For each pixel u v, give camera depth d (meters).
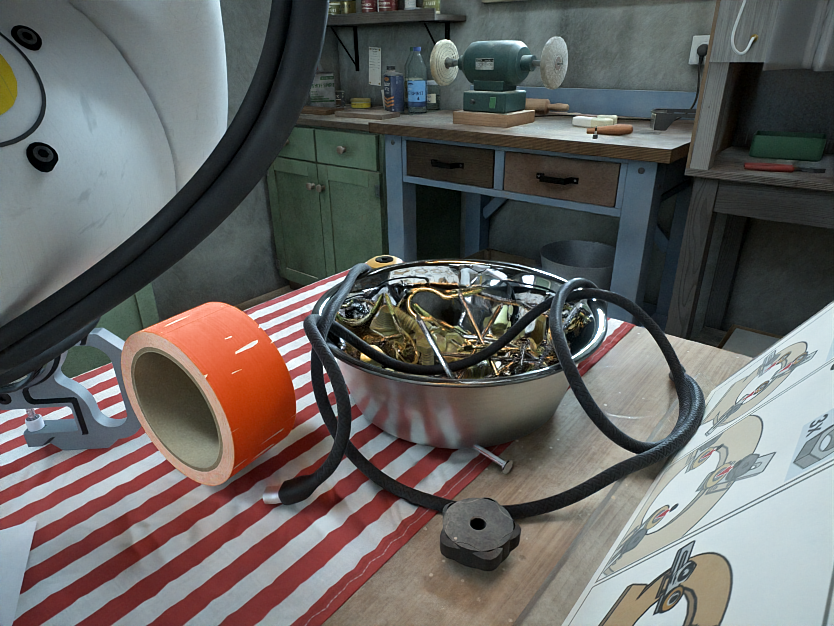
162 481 0.354
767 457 0.218
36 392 0.361
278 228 2.787
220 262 2.682
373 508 0.330
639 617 0.190
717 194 1.461
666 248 2.109
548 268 1.986
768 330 2.044
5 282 0.111
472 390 0.332
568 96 2.198
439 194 2.572
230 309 0.341
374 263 0.665
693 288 1.575
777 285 1.977
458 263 0.500
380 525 0.319
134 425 0.376
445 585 0.284
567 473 0.356
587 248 2.146
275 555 0.301
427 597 0.278
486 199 2.572
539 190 1.752
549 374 0.327
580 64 2.150
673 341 0.511
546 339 0.463
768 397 0.283
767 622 0.133
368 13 2.426
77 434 0.373
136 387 0.351
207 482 0.343
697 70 1.912
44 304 0.115
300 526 0.319
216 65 0.157
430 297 0.503
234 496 0.341
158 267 0.119
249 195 2.709
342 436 0.315
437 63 1.972
